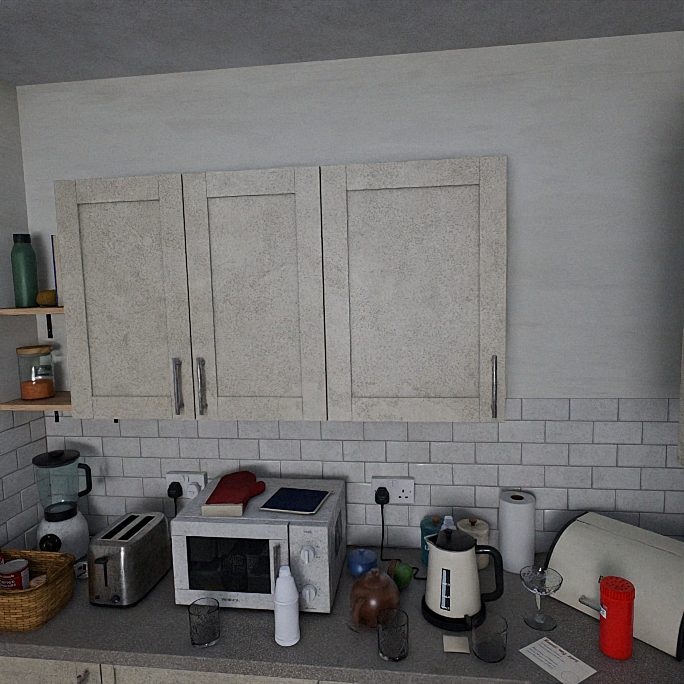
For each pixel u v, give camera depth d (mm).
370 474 1895
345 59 1756
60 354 2009
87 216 1594
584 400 1769
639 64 1642
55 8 1396
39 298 1815
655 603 1374
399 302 1498
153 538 1683
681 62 1626
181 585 1567
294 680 1385
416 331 1501
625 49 1643
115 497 2040
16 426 1897
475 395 1498
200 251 1551
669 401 1735
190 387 1601
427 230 1467
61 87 1895
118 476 2030
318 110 1786
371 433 1878
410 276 1487
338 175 1475
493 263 1445
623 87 1655
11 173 1890
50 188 1942
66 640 1449
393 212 1474
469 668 1306
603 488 1793
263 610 1560
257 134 1821
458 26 1552
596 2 1436
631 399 1749
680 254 1685
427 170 1442
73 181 1579
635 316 1723
